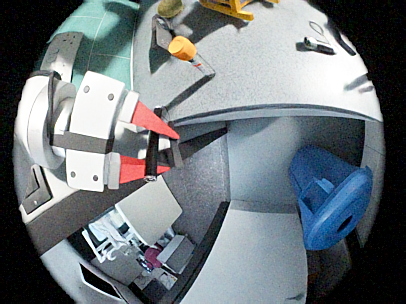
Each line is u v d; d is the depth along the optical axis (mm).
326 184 236
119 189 177
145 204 1308
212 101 132
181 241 1836
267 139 862
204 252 679
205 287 362
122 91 63
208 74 105
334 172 227
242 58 93
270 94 95
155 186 1558
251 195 1099
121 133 193
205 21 84
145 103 189
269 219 802
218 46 98
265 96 99
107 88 53
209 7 62
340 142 405
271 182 948
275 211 864
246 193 1123
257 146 928
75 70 60
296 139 715
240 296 248
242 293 266
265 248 543
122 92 67
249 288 286
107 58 115
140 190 1336
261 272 369
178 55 59
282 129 764
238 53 92
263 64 85
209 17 78
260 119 840
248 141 957
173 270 1322
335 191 172
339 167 205
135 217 1111
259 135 889
